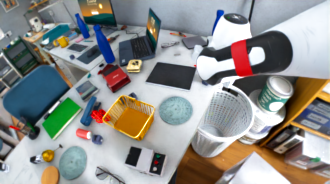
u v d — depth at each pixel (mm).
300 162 737
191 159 1107
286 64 148
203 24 923
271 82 725
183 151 467
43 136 554
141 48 911
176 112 569
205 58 312
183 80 679
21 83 565
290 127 810
